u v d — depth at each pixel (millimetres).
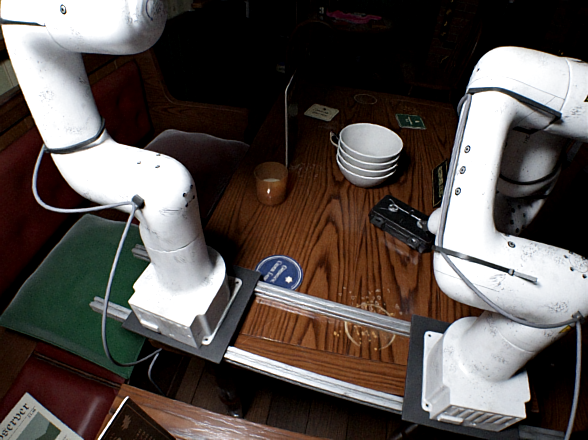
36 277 777
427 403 450
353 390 474
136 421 291
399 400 462
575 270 281
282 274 636
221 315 529
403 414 443
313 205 780
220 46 2090
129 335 715
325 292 614
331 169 884
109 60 1042
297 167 881
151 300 467
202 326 483
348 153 760
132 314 527
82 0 209
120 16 221
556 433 423
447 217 319
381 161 741
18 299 731
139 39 246
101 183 359
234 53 2349
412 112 1160
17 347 787
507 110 294
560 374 794
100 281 769
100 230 893
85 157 363
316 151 941
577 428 693
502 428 410
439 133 1066
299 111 1108
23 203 795
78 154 358
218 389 796
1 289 753
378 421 1102
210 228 711
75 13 217
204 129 1353
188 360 1200
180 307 463
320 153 935
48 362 793
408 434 832
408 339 554
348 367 516
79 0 210
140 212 364
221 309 522
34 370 712
